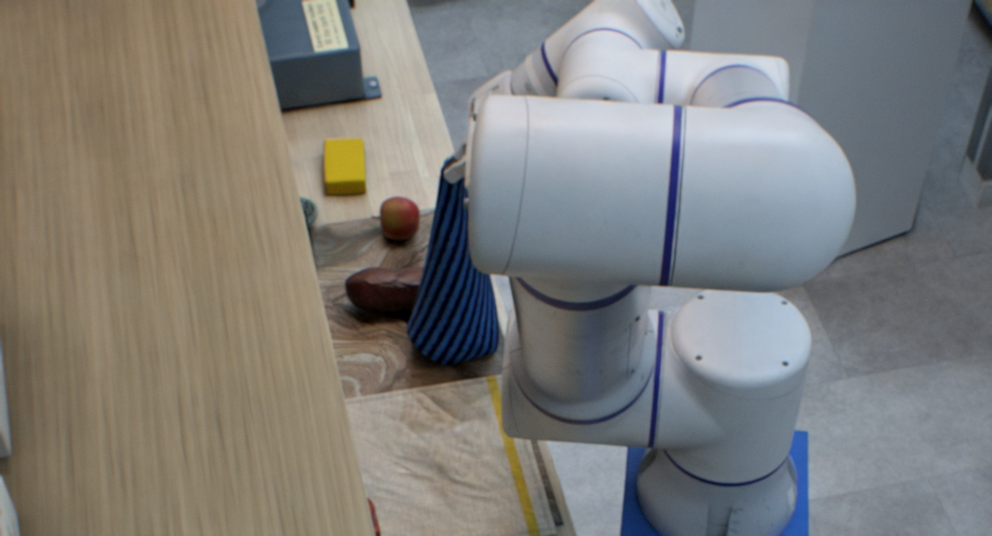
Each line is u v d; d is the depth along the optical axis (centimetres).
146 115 101.6
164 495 82.4
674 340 171.3
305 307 91.2
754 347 170.1
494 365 210.5
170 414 85.9
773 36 310.8
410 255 223.4
